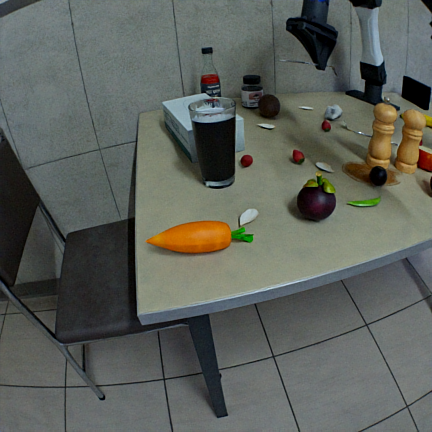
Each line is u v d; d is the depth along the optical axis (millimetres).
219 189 533
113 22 723
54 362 1031
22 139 867
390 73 964
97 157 978
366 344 1000
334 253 394
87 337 647
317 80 953
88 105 864
